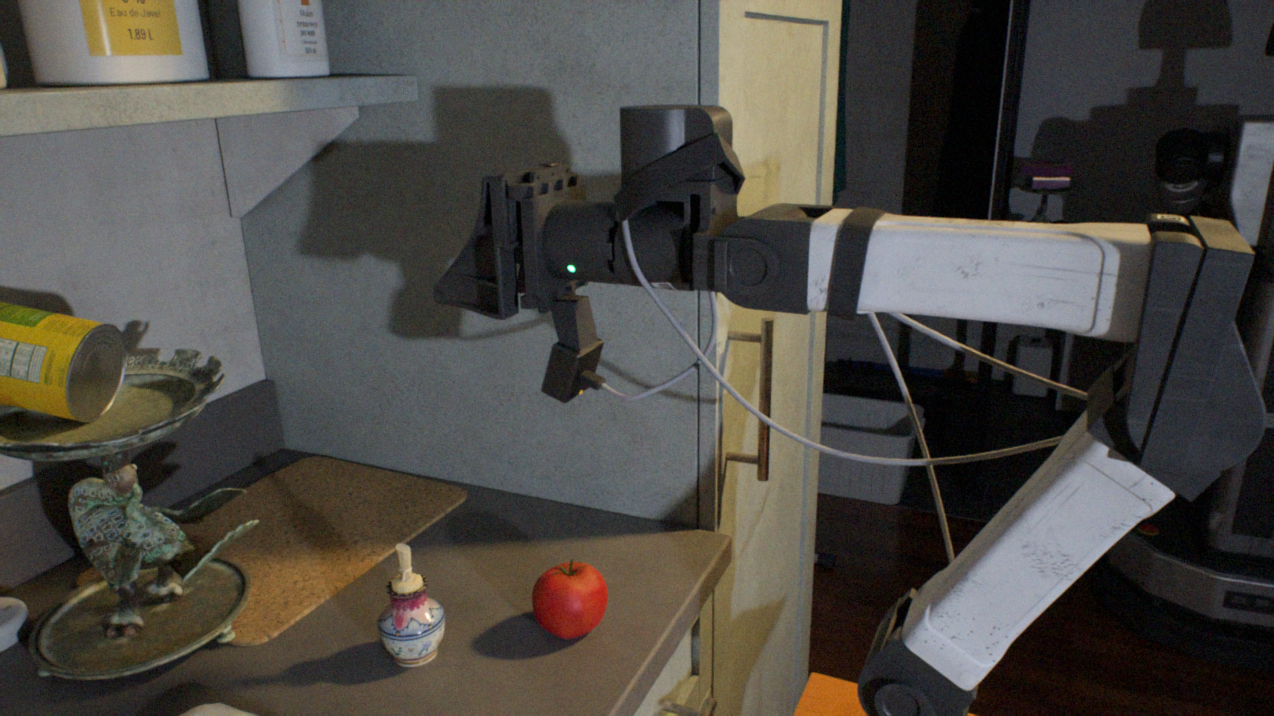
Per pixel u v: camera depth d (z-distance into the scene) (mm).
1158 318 457
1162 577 2079
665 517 926
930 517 2799
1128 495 505
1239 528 2014
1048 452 3229
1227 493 2006
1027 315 504
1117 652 2150
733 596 1003
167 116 635
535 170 636
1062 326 497
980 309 514
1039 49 3062
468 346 961
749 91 874
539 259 624
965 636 576
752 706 1188
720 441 890
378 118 918
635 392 894
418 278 960
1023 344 3707
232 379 1057
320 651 731
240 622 764
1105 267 473
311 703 671
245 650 734
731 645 1020
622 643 733
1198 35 2871
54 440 655
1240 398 451
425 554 872
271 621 765
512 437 975
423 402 1011
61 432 668
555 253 622
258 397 1074
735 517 973
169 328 971
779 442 1157
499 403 968
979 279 510
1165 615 2097
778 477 1174
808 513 1347
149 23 693
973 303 515
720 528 925
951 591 576
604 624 758
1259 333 1887
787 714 1421
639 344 876
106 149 881
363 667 710
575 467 953
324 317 1032
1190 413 462
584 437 936
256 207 1023
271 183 983
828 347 4226
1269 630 1980
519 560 858
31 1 666
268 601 794
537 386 940
